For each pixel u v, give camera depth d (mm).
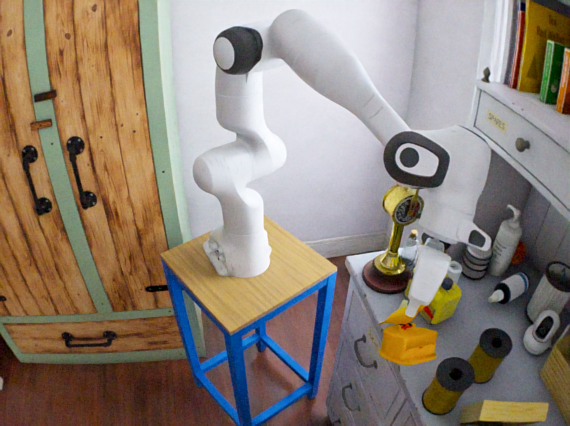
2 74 929
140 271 1475
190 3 1488
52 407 1490
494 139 796
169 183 1294
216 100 917
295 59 691
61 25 912
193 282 1156
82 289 1468
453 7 1395
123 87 1078
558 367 650
